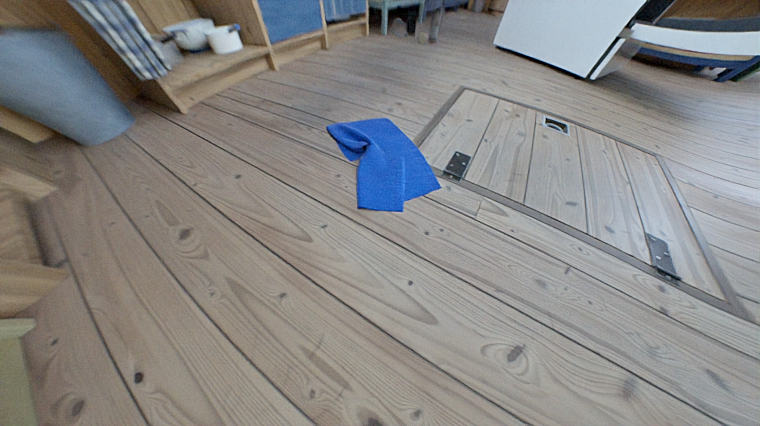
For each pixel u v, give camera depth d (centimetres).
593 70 82.1
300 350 25.2
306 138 51.8
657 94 87.9
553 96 72.6
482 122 57.7
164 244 33.7
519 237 35.0
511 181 43.3
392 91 68.9
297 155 47.7
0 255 26.7
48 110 42.2
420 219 37.1
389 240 34.8
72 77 42.5
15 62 35.7
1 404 18.9
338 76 77.4
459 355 24.9
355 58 91.5
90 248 32.9
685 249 33.7
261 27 68.3
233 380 23.0
